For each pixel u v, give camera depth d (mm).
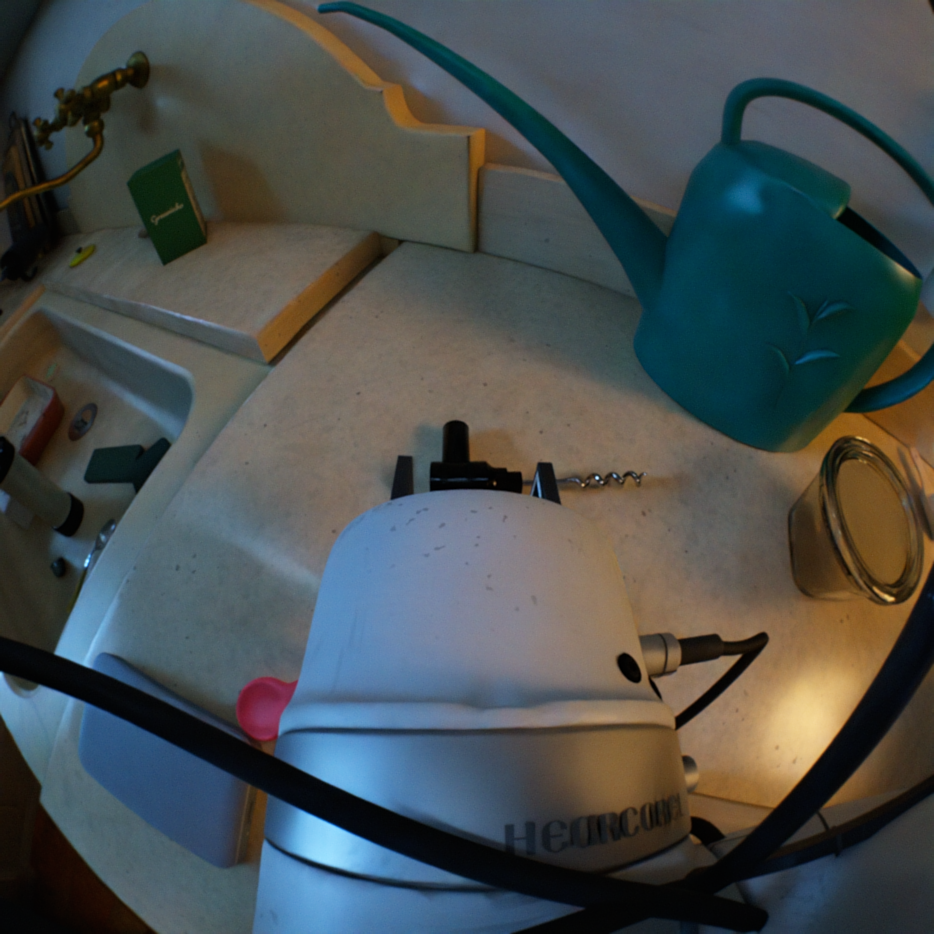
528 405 259
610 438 246
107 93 189
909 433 234
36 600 297
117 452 407
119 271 385
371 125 262
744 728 153
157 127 295
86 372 508
